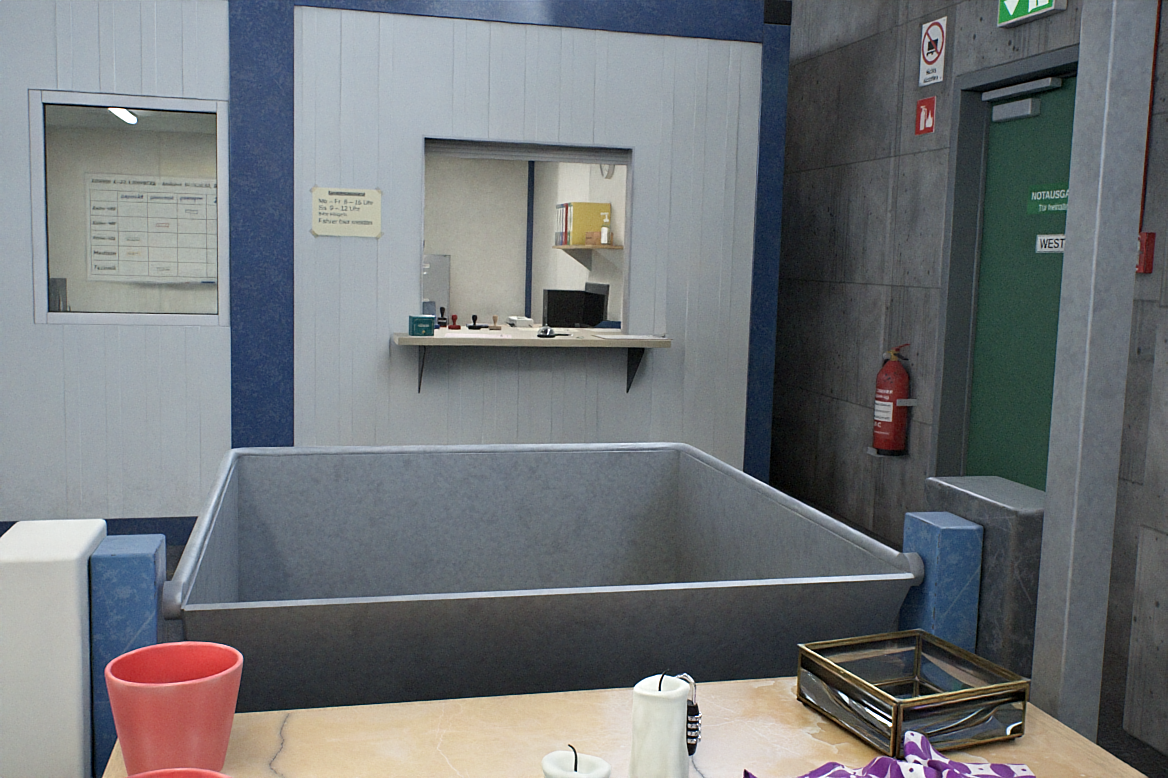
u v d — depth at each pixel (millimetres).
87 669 1079
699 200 5407
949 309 4975
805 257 6391
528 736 1049
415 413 5204
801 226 6443
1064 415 1156
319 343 5063
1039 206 4570
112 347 4850
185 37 4778
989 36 4663
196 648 997
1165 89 3703
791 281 6576
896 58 5402
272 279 4971
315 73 4920
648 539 2129
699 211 5414
